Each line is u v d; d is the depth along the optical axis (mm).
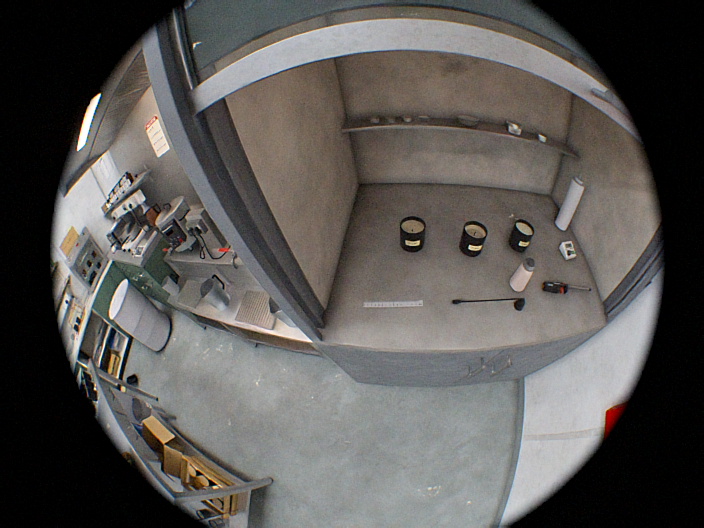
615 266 320
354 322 570
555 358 606
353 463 872
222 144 204
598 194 395
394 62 548
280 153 350
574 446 218
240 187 252
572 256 528
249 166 278
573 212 548
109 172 997
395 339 522
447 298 568
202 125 172
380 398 1150
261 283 350
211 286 1111
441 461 786
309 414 1122
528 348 465
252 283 1212
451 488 618
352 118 758
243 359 1415
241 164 263
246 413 1124
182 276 1386
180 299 1208
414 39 93
